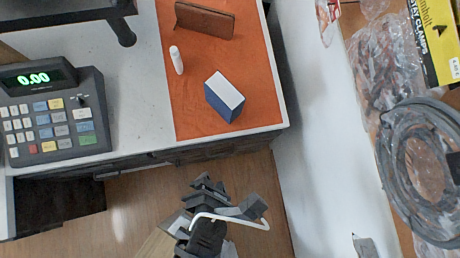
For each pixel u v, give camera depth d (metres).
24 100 0.826
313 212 1.103
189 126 0.916
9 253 1.529
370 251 0.560
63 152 0.848
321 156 0.923
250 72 0.961
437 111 0.341
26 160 0.839
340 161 0.792
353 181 0.737
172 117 0.920
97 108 0.848
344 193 0.802
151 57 0.954
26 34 0.946
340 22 0.640
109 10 0.723
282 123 0.936
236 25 0.991
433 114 0.340
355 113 0.669
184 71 0.950
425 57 0.378
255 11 1.004
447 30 0.338
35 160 0.843
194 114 0.925
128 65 0.945
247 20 0.996
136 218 1.596
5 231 0.832
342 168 0.787
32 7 0.698
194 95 0.936
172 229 1.453
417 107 0.363
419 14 0.375
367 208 0.690
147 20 0.978
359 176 0.702
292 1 0.938
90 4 0.708
